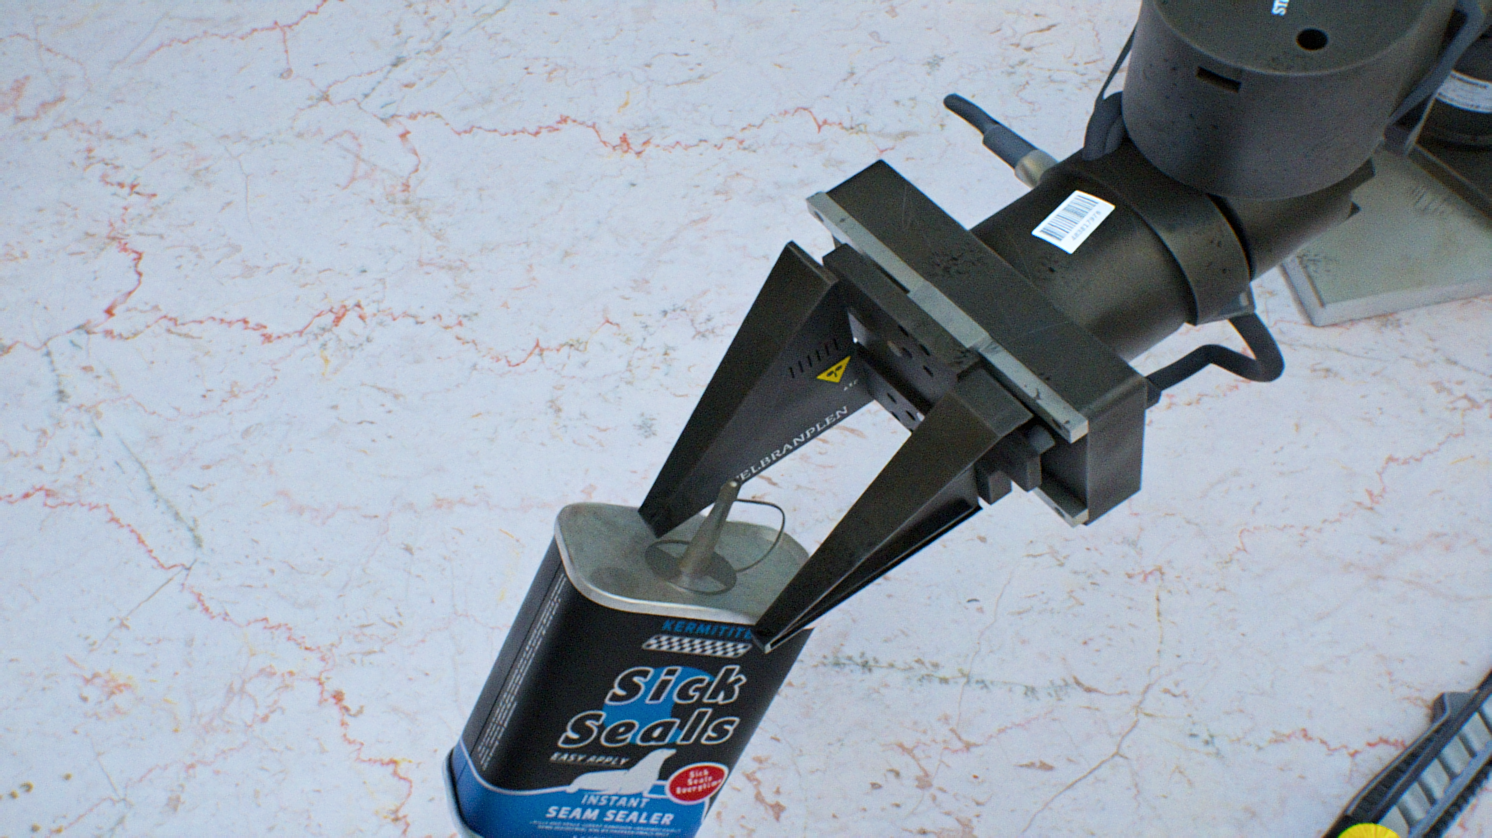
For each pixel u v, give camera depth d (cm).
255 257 80.0
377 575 72.3
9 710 70.2
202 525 73.7
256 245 80.3
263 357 77.4
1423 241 75.7
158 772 68.7
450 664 70.3
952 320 46.7
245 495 74.3
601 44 85.0
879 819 66.7
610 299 78.1
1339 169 46.4
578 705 52.1
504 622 71.1
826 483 73.4
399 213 80.8
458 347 77.3
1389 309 75.6
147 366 77.5
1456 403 74.0
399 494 74.0
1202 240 48.5
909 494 47.1
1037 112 82.0
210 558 73.0
